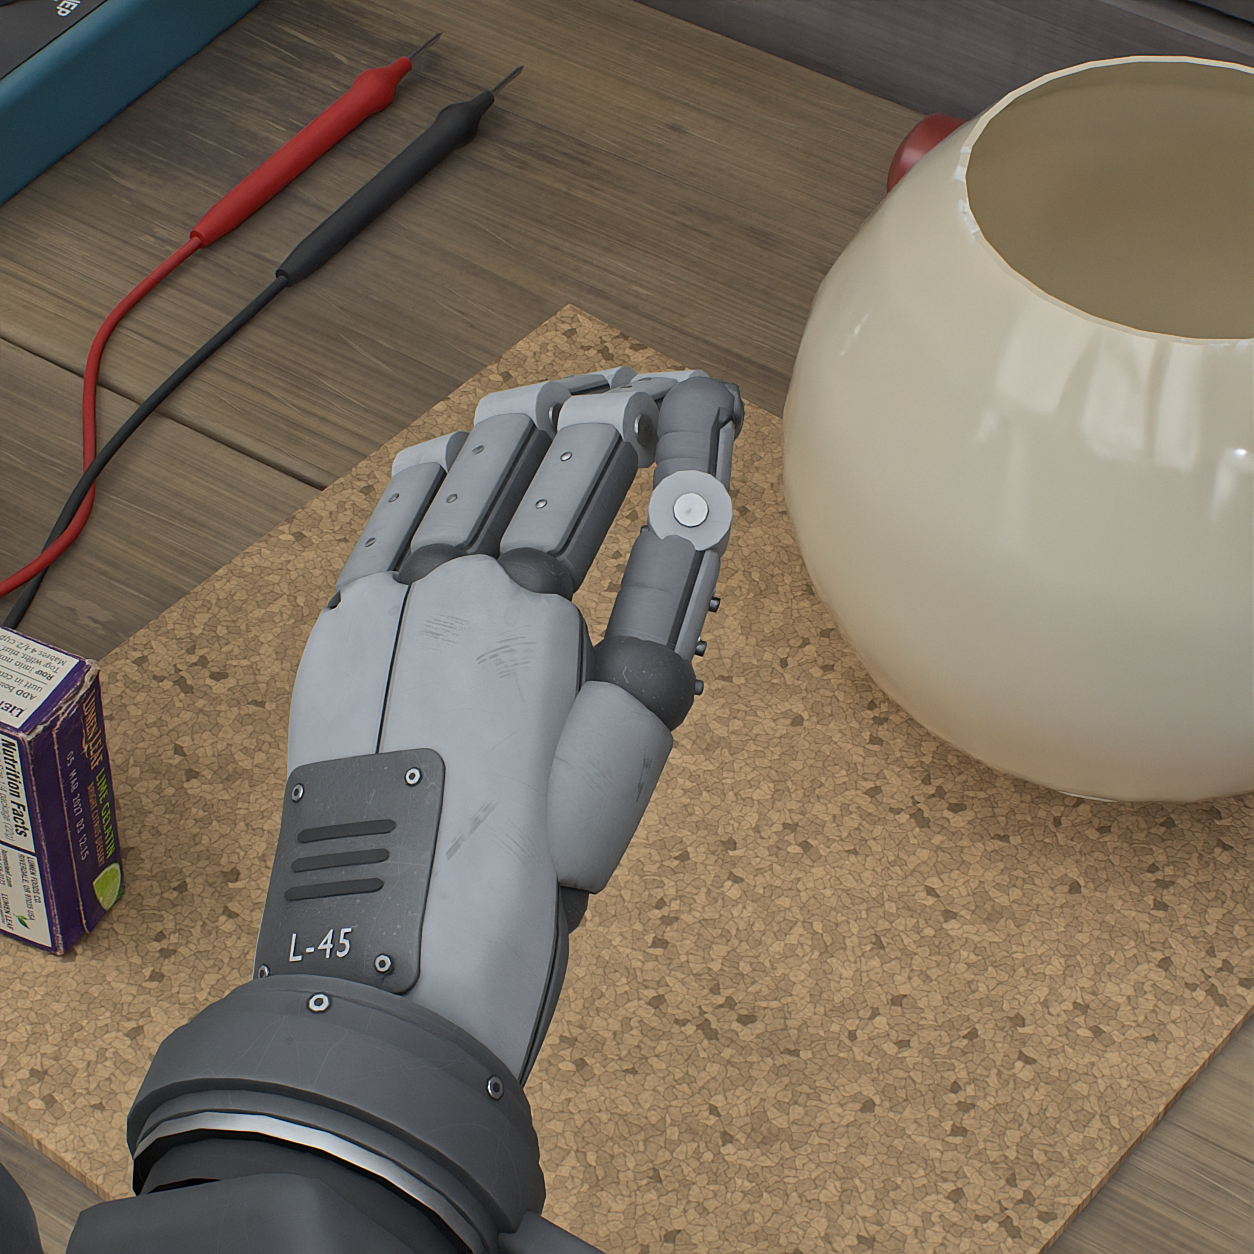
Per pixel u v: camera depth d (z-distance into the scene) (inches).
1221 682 27.24
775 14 39.88
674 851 30.36
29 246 36.61
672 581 21.35
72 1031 28.77
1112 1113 28.37
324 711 21.33
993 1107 28.39
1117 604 26.89
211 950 29.43
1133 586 26.81
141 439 34.41
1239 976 29.45
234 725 31.36
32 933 29.20
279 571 32.84
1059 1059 28.76
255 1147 19.32
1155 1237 27.68
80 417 34.63
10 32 36.97
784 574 32.95
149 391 34.96
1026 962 29.52
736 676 31.94
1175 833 30.63
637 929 29.70
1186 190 31.52
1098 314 32.51
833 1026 28.97
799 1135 28.14
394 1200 19.32
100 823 28.88
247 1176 19.03
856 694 31.80
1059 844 30.51
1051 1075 28.64
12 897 28.95
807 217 37.24
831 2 39.27
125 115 38.33
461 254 36.66
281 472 34.14
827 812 30.73
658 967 29.40
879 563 28.01
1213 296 32.27
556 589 21.16
